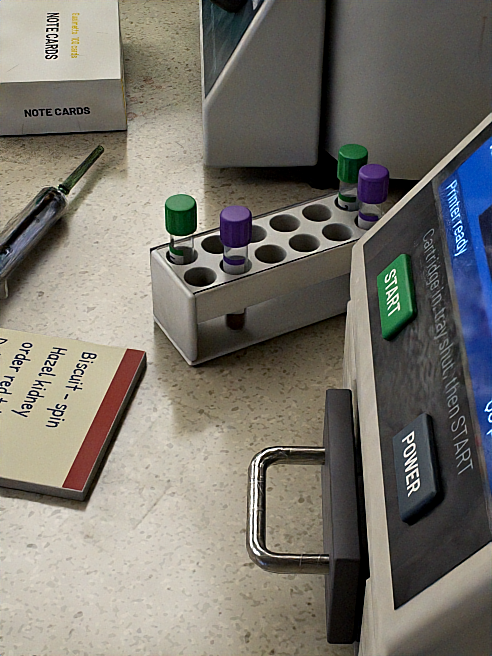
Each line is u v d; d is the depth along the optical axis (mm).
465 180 512
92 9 913
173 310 671
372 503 451
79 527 589
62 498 603
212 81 778
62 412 638
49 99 840
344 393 543
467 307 462
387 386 483
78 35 882
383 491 449
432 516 417
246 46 750
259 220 698
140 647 538
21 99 838
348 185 698
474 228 487
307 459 544
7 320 705
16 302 717
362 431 497
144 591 561
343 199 705
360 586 506
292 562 498
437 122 754
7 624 546
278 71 761
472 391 433
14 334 685
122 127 859
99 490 607
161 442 632
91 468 608
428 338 476
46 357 670
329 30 754
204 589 562
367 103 758
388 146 769
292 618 550
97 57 859
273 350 687
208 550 579
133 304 717
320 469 619
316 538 585
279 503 602
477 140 521
